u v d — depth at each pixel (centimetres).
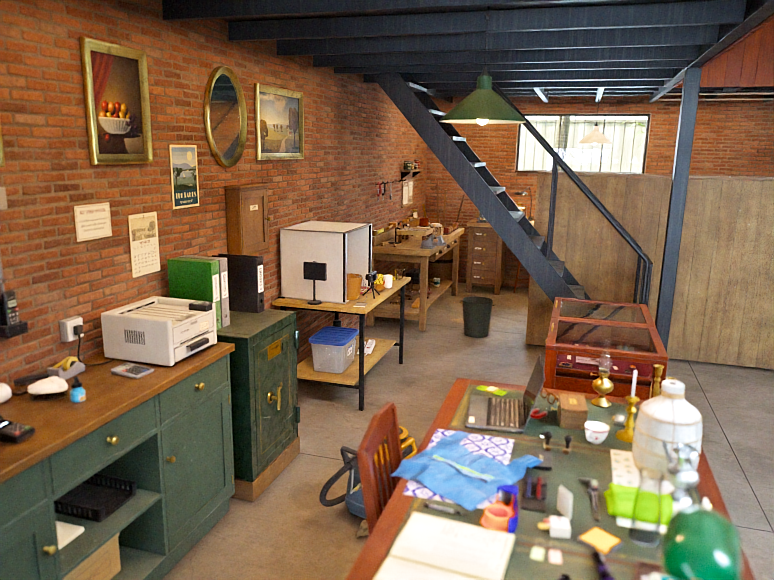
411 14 335.2
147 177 310.6
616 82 593.8
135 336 271.4
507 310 738.6
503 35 381.7
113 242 291.1
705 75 569.2
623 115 787.8
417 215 841.2
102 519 241.6
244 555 289.2
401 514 187.7
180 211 338.4
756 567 287.0
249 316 353.0
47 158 251.3
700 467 218.9
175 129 328.2
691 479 192.9
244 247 386.3
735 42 341.7
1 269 233.2
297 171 473.6
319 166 513.4
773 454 395.3
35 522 199.1
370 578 159.6
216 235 374.0
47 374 248.0
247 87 394.0
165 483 264.0
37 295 252.4
